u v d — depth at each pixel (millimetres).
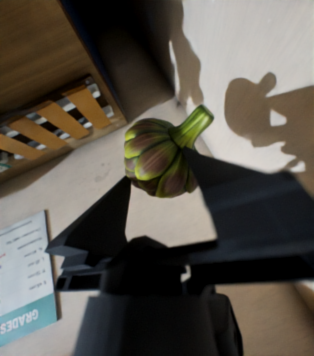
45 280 353
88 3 643
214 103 275
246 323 276
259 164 228
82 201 407
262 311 278
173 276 67
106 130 444
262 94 170
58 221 400
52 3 192
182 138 118
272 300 281
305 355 252
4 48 210
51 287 346
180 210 358
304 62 120
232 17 164
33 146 349
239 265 53
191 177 121
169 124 139
